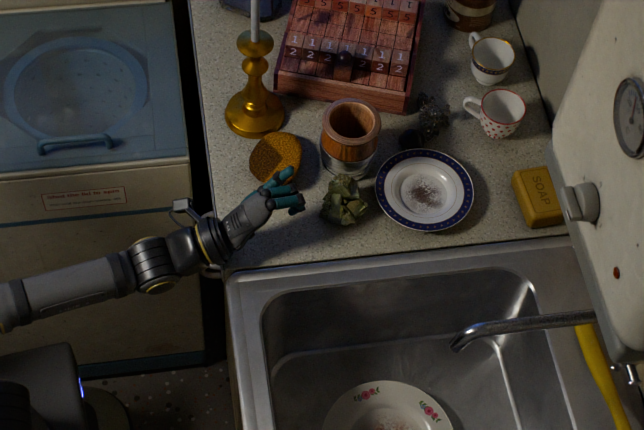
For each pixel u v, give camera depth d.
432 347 1.561
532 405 1.457
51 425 1.711
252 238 1.437
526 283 1.436
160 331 2.074
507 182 1.514
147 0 1.748
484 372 1.545
